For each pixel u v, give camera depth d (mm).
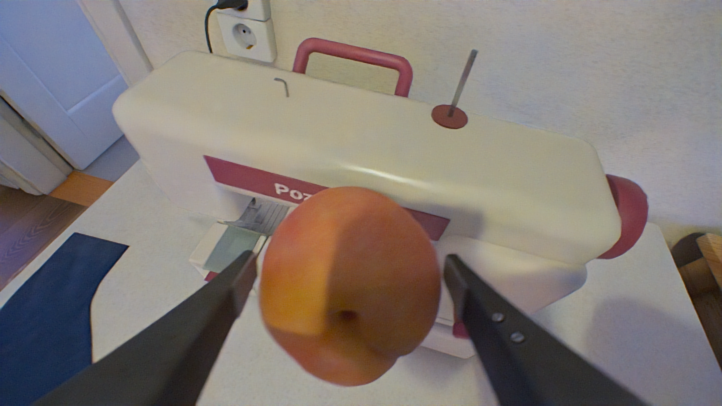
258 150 194
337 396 340
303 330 99
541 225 178
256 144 193
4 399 312
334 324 105
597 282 457
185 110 200
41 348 342
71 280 390
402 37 422
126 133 214
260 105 209
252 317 384
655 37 349
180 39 519
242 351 359
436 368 366
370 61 242
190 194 259
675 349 406
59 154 1452
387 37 427
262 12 422
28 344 343
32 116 1158
